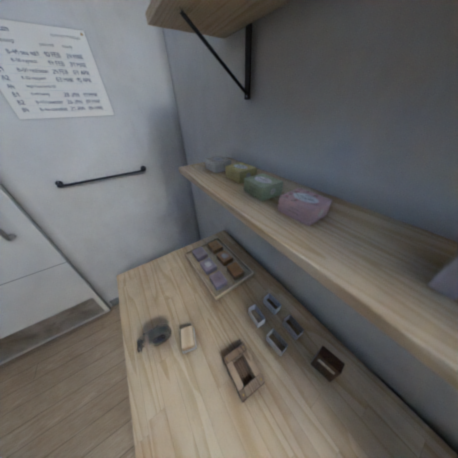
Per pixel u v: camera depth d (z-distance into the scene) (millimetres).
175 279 723
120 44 770
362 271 211
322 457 351
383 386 436
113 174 991
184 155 1167
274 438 373
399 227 281
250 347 514
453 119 225
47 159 814
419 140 256
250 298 644
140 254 1344
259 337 535
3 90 658
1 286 913
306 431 380
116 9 718
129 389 444
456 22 201
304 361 483
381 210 327
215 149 788
